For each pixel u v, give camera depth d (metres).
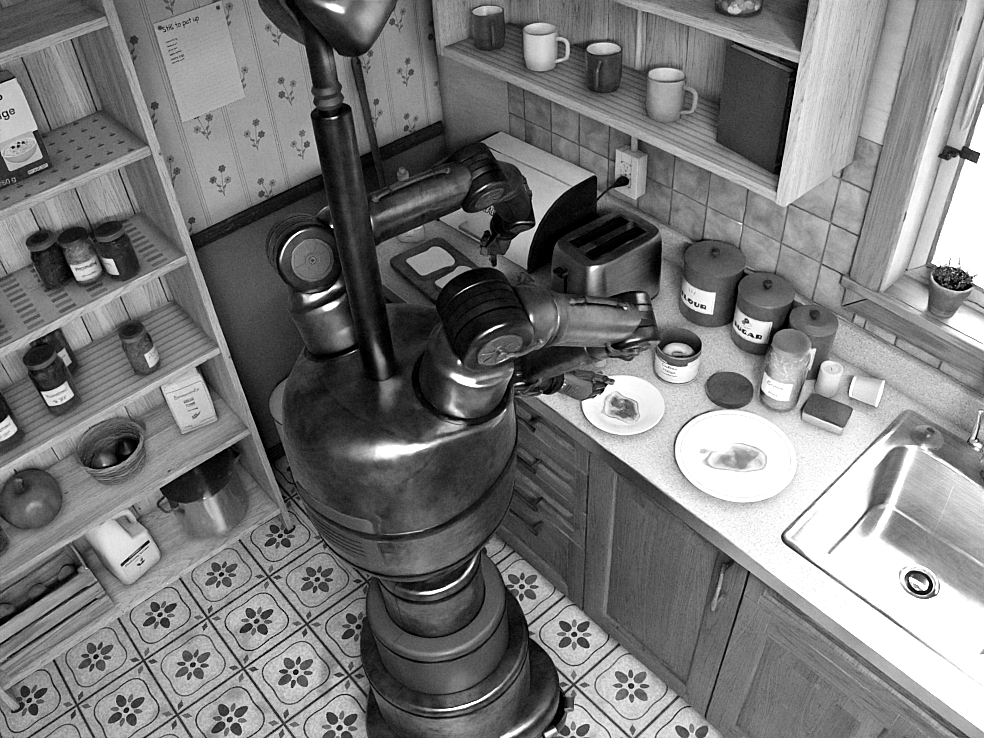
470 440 1.294
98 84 1.910
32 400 2.121
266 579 2.662
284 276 1.298
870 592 1.491
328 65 0.987
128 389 2.130
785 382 1.767
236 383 2.331
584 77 1.963
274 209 2.484
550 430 2.024
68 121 1.940
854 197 1.720
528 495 2.286
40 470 2.258
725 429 1.792
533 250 2.190
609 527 2.026
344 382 1.330
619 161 2.161
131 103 1.765
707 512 1.649
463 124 2.686
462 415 1.284
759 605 1.692
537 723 2.026
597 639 2.453
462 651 1.732
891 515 1.827
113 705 2.361
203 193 2.309
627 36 1.957
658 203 2.192
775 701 1.830
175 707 2.352
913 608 1.657
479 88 2.525
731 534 1.608
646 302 1.399
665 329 2.045
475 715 1.850
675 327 2.048
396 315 1.430
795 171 1.524
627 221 2.055
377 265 1.199
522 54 2.079
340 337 1.360
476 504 1.378
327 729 2.291
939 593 1.676
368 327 1.250
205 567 2.705
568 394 1.727
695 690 2.103
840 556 1.761
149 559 2.542
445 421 1.286
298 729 2.294
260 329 2.694
